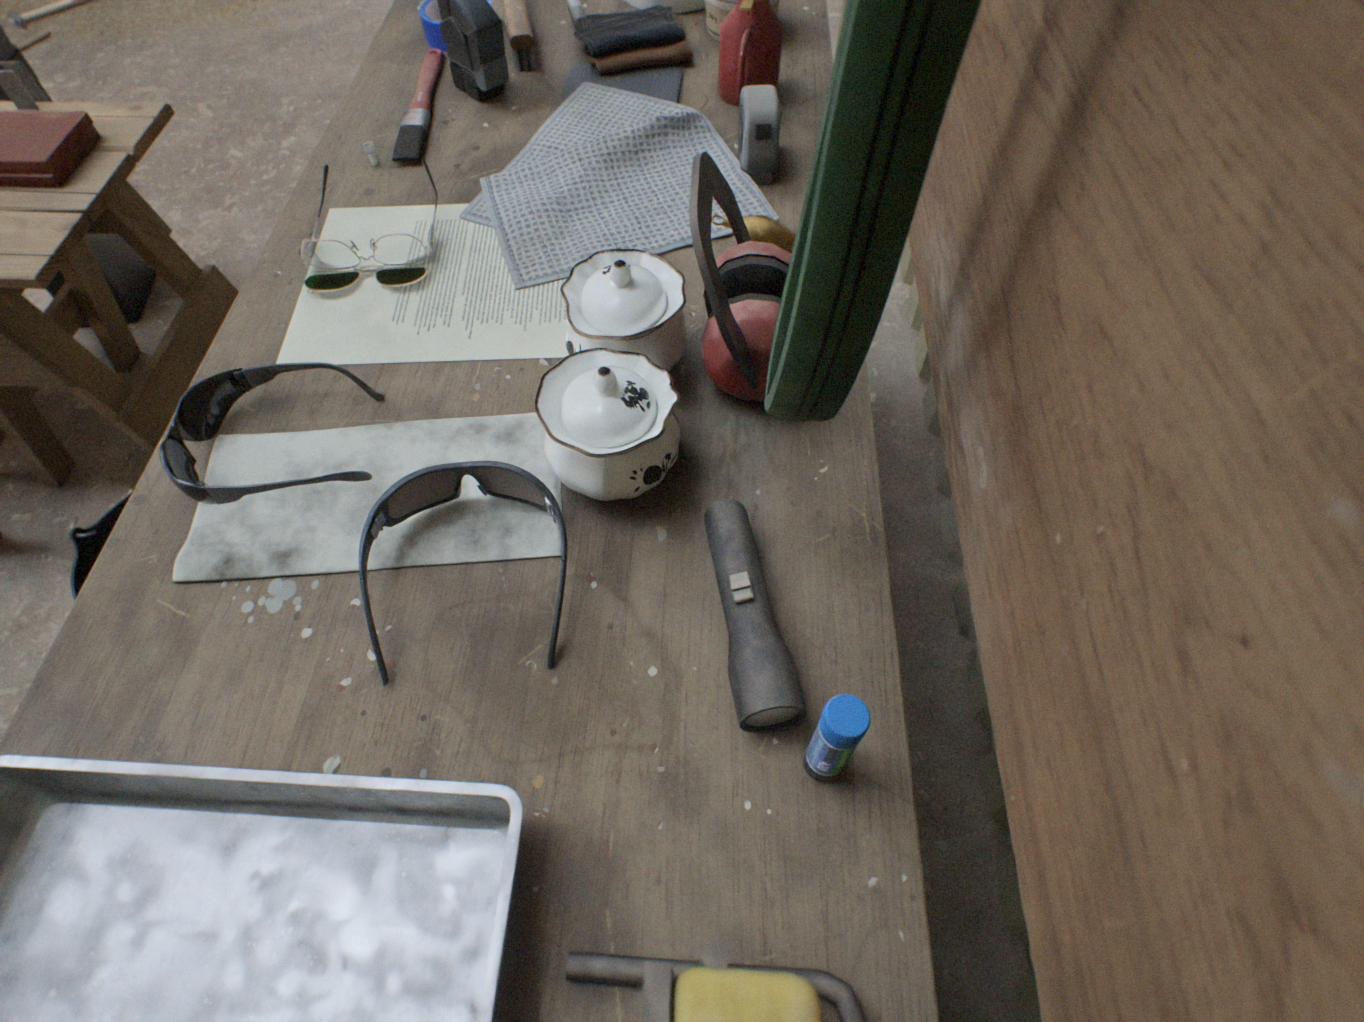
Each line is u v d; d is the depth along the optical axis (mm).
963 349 445
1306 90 192
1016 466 362
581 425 569
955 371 458
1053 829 311
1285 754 190
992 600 386
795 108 941
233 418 691
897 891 469
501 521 620
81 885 481
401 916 467
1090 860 281
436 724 533
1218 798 214
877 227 355
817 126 918
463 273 789
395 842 490
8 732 538
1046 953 313
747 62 899
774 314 611
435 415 687
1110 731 271
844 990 431
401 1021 438
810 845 484
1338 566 176
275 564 601
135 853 491
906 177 334
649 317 637
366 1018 439
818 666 549
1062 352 319
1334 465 179
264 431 682
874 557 596
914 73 300
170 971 454
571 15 1062
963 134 461
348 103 974
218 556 604
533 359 721
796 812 495
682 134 900
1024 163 367
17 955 461
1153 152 258
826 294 389
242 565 601
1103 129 293
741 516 583
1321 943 177
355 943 460
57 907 475
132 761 525
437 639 568
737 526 575
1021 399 360
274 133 2496
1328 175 184
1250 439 207
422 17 1019
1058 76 334
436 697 544
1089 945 279
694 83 978
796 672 518
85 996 448
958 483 445
